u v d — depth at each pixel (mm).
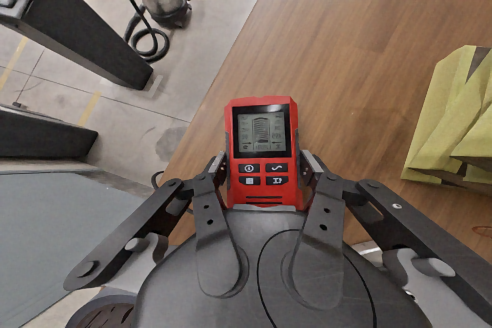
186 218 136
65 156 1030
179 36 1131
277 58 135
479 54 104
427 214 118
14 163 811
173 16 1033
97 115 1163
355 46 129
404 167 120
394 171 121
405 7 127
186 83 1107
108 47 818
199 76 1100
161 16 1028
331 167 126
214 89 139
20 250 384
